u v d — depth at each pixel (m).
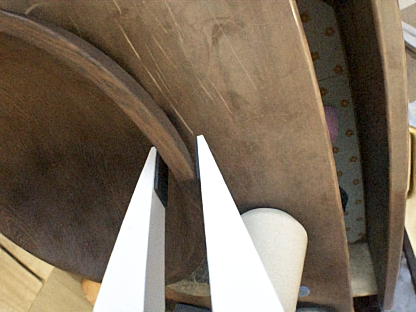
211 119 0.191
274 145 0.194
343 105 0.314
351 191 0.392
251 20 0.146
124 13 0.155
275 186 0.217
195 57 0.165
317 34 0.272
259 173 0.212
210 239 0.100
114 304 0.086
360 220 0.425
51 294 0.411
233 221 0.104
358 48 0.214
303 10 0.260
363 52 0.200
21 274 0.269
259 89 0.170
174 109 0.191
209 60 0.165
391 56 0.155
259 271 0.086
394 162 0.202
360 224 0.431
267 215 0.216
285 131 0.185
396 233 0.251
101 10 0.156
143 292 0.088
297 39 0.147
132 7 0.152
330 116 0.286
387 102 0.175
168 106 0.191
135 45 0.167
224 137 0.198
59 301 0.420
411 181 0.291
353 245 0.461
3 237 0.262
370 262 0.421
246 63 0.162
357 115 0.316
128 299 0.087
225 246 0.096
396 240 0.257
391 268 0.289
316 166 0.198
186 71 0.172
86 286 0.394
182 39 0.160
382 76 0.167
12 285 0.255
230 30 0.151
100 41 0.169
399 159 0.199
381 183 0.251
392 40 0.149
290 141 0.189
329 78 0.298
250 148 0.199
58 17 0.163
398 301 0.416
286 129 0.184
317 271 0.283
